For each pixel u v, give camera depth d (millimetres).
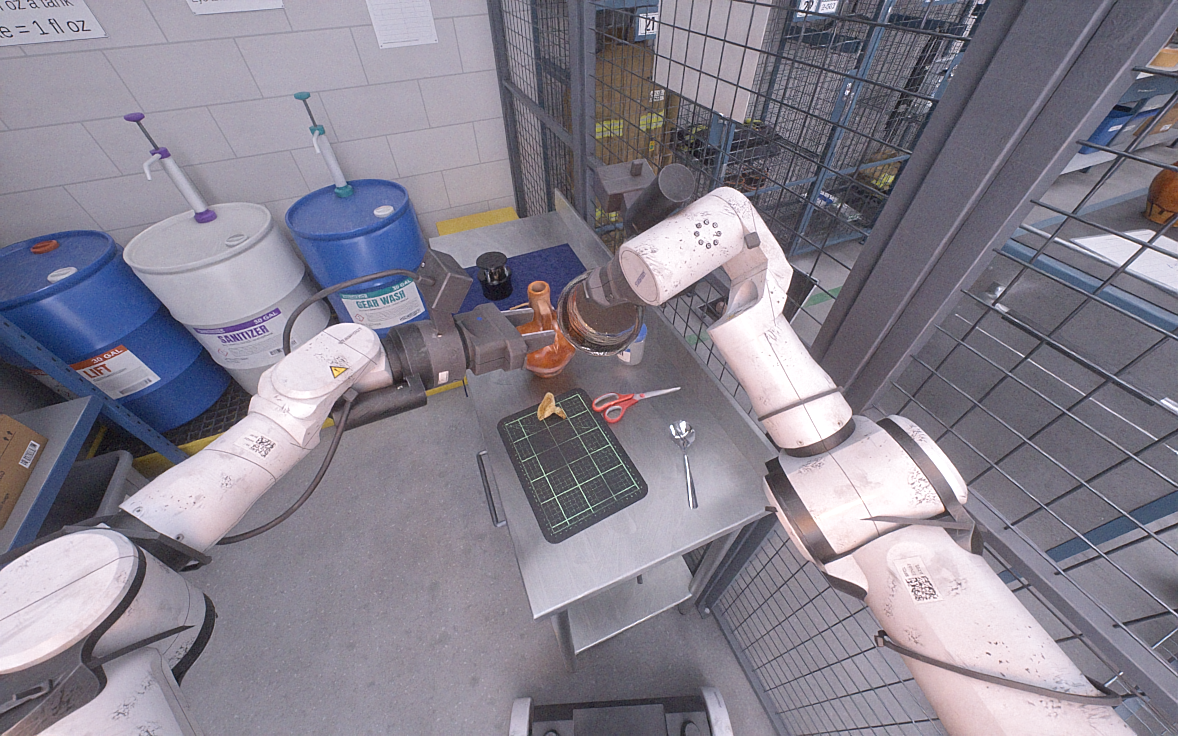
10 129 1493
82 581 260
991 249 404
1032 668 251
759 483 816
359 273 1685
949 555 299
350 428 445
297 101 1739
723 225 371
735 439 867
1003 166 371
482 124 2061
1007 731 242
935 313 459
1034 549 444
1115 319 891
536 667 1340
